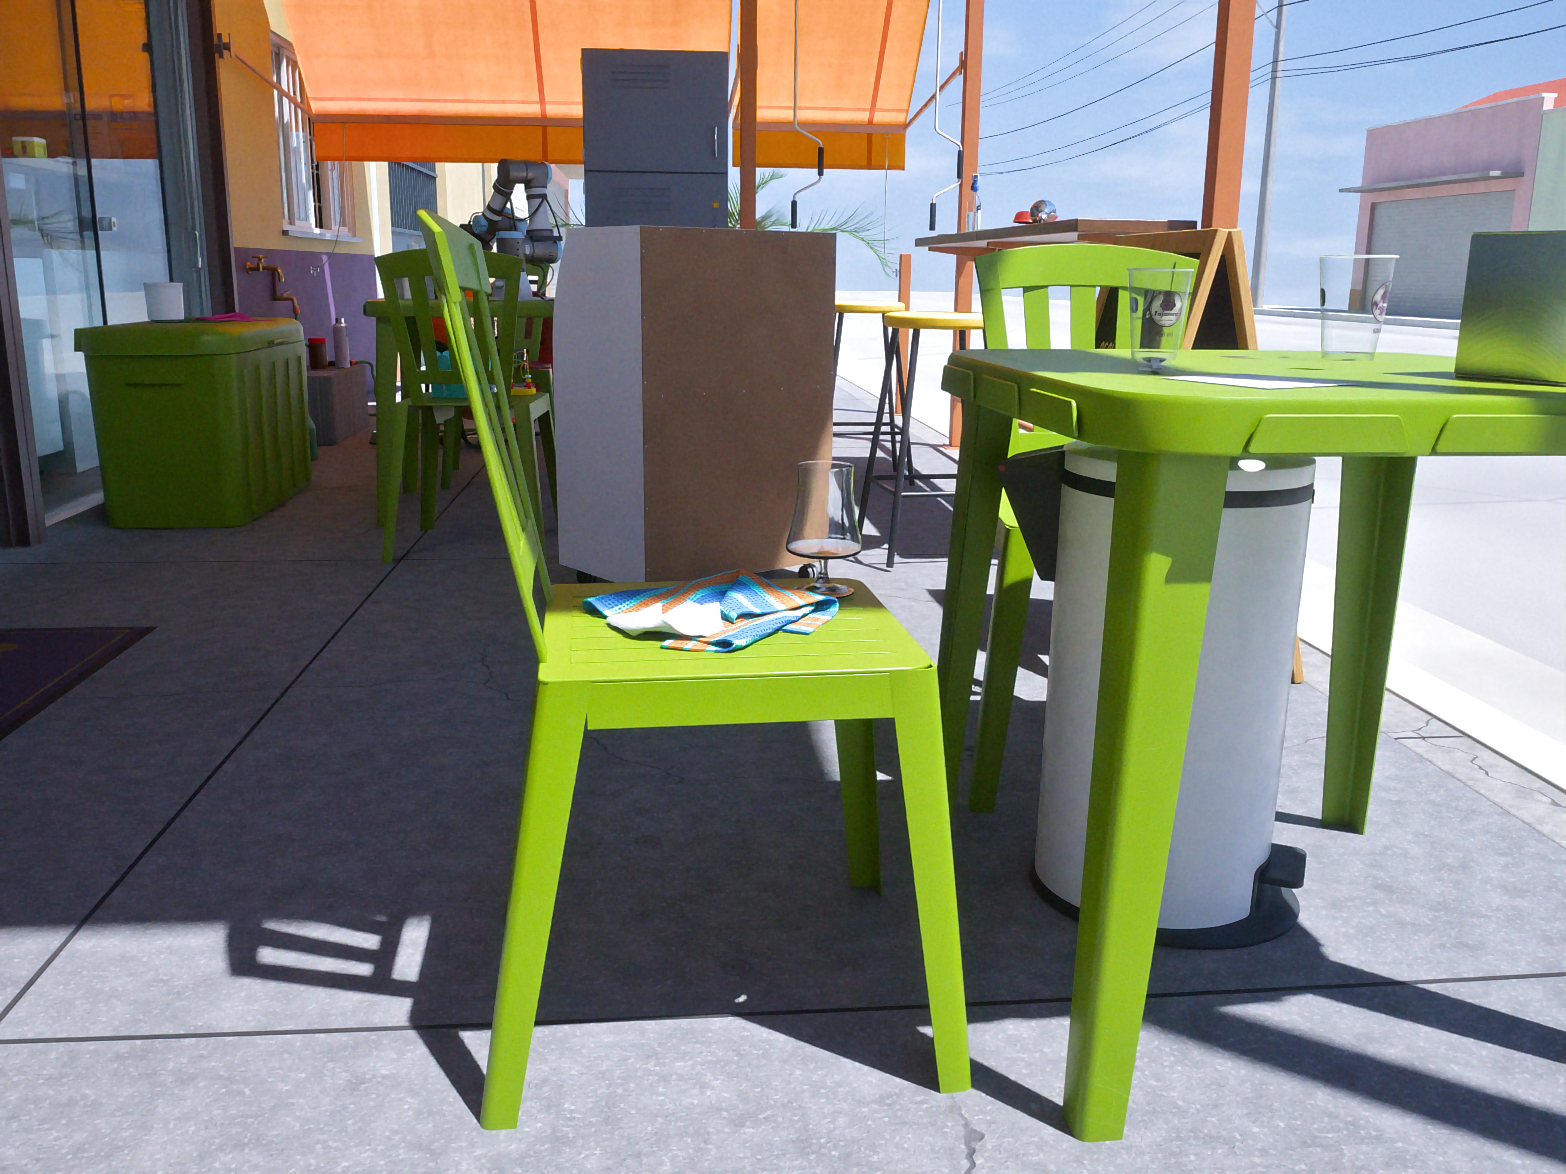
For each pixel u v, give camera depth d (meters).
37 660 2.686
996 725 1.975
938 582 3.484
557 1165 1.194
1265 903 1.683
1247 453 1.079
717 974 1.526
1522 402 1.101
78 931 1.601
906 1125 1.257
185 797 2.014
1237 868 1.605
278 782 2.079
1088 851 1.226
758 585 1.433
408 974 1.517
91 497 4.604
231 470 4.069
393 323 3.506
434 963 1.542
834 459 5.760
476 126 7.065
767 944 1.596
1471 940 1.618
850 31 6.721
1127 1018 1.213
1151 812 1.174
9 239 3.668
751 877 1.773
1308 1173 1.192
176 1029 1.398
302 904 1.680
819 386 3.340
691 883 1.754
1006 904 1.704
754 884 1.753
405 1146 1.217
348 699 2.484
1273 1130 1.253
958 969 1.292
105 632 2.898
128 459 4.020
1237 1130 1.253
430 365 3.556
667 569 3.135
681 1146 1.223
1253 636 1.526
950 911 1.280
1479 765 2.207
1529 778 2.150
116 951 1.556
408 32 6.565
